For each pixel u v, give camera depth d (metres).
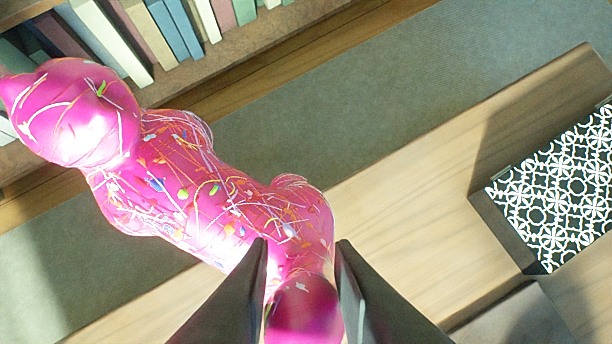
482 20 1.073
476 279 0.594
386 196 0.618
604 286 0.591
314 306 0.128
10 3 0.589
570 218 0.548
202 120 0.262
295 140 1.009
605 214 0.549
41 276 0.945
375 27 1.078
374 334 0.088
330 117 1.020
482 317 0.568
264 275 0.132
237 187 0.214
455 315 0.584
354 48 1.057
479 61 1.049
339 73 1.044
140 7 0.769
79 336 0.579
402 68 1.046
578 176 0.559
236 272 0.112
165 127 0.222
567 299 0.588
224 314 0.086
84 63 0.192
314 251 0.210
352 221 0.611
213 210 0.205
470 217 0.612
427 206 0.615
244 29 1.000
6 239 0.962
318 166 0.995
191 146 0.222
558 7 1.080
